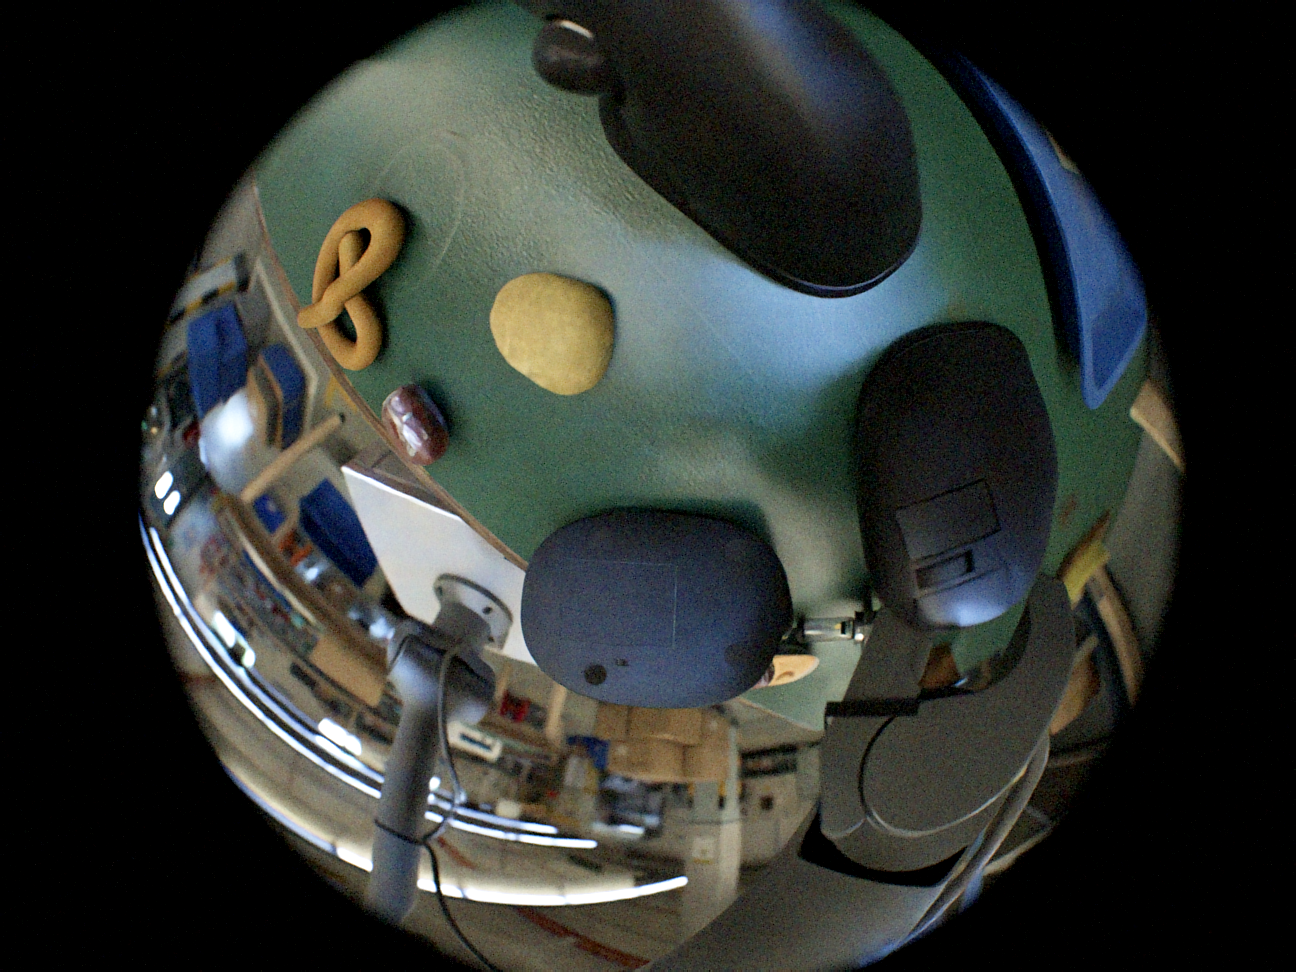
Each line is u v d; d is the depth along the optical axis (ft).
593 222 0.268
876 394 0.312
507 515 0.528
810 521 0.490
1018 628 0.197
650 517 0.467
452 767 0.513
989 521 0.187
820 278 0.248
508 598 0.994
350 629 2.264
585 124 0.189
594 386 0.386
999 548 0.177
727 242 0.259
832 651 0.777
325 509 2.919
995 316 0.248
